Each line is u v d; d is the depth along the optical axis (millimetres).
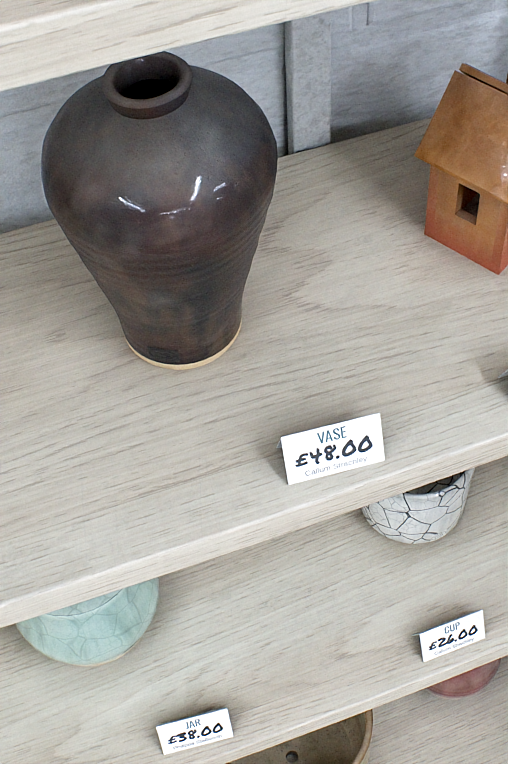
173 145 479
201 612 816
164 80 501
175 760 742
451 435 561
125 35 311
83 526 530
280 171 694
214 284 528
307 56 657
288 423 568
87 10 301
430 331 606
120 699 772
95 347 603
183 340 567
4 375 592
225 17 319
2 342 607
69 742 750
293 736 768
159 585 791
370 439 545
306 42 649
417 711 1067
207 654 794
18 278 638
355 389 582
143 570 525
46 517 534
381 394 579
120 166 478
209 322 561
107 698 772
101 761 741
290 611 816
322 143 712
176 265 498
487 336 603
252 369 592
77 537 526
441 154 595
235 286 550
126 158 478
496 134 581
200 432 565
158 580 789
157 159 477
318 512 545
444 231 641
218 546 534
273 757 1029
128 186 476
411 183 684
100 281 535
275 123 707
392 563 840
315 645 797
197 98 493
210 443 561
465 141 589
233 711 765
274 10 324
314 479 546
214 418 571
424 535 828
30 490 544
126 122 482
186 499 539
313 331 608
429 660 787
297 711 764
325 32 649
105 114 488
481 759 1033
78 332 611
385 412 571
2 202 671
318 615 813
